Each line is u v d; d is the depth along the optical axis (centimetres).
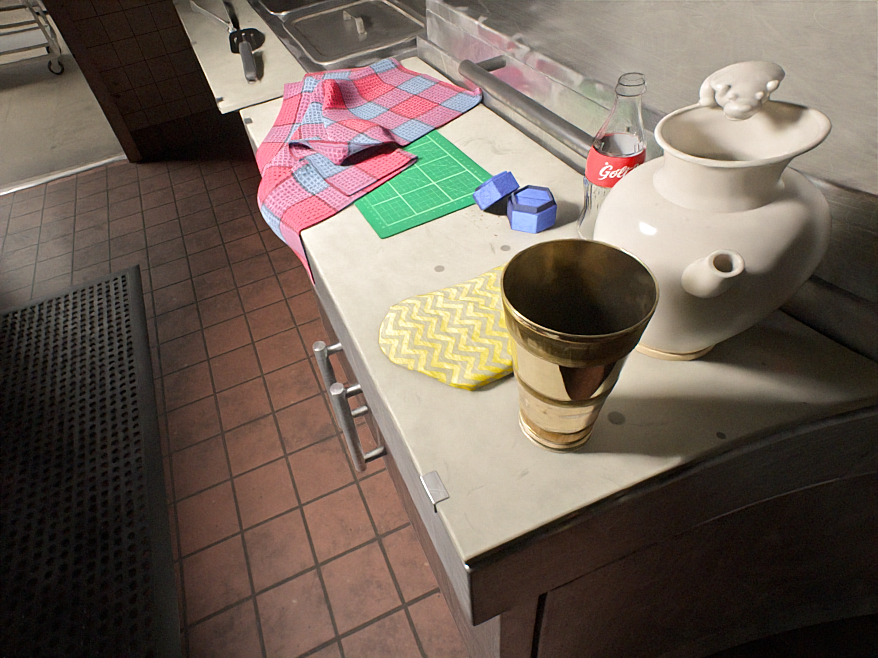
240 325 188.0
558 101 69.5
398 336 53.0
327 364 91.5
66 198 272.1
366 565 125.1
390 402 48.4
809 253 36.8
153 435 159.6
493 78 72.3
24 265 234.7
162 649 119.3
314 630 117.6
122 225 246.5
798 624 95.2
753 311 38.9
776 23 63.5
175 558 133.3
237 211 240.9
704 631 82.9
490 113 83.7
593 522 41.2
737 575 67.6
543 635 57.3
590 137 58.4
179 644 120.0
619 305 37.4
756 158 39.2
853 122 48.6
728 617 81.2
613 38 69.2
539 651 61.1
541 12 79.4
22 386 181.9
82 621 126.4
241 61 116.7
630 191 41.0
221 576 128.5
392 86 95.3
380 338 53.6
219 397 166.6
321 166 77.3
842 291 45.8
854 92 51.5
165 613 124.1
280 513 137.1
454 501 41.2
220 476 147.2
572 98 66.7
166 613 124.1
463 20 84.9
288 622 119.4
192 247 226.1
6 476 157.4
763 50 60.1
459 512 40.6
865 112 49.2
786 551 65.9
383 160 77.2
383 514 132.8
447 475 42.8
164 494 145.7
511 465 42.6
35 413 172.7
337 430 151.6
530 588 46.1
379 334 54.1
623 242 40.2
